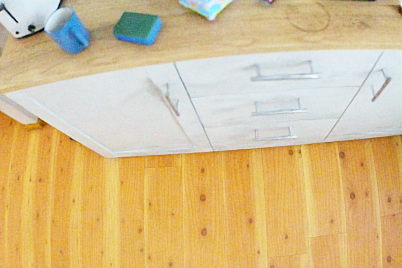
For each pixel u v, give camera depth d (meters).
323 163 1.326
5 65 0.697
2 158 1.644
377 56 0.605
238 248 1.266
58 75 0.639
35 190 1.524
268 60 0.646
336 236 1.203
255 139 1.065
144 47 0.617
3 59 0.708
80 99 0.816
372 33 0.544
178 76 0.708
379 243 1.146
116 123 1.006
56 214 1.455
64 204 1.467
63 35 0.576
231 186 1.365
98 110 0.896
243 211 1.318
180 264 1.280
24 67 0.674
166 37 0.617
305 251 1.208
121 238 1.362
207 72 0.694
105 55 0.630
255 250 1.250
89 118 0.954
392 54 0.590
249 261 1.237
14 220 1.484
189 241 1.311
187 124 1.014
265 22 0.591
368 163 1.283
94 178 1.488
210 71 0.690
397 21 0.545
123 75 0.690
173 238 1.326
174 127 1.060
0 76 0.687
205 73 0.698
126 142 1.212
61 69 0.642
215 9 0.584
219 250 1.276
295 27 0.576
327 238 1.209
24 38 0.717
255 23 0.593
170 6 0.647
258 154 1.394
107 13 0.677
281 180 1.336
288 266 1.199
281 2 0.604
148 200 1.405
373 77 0.702
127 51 0.622
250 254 1.247
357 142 1.327
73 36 0.597
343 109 0.913
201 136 1.138
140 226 1.369
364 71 0.676
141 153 1.347
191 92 0.790
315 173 1.318
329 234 1.213
